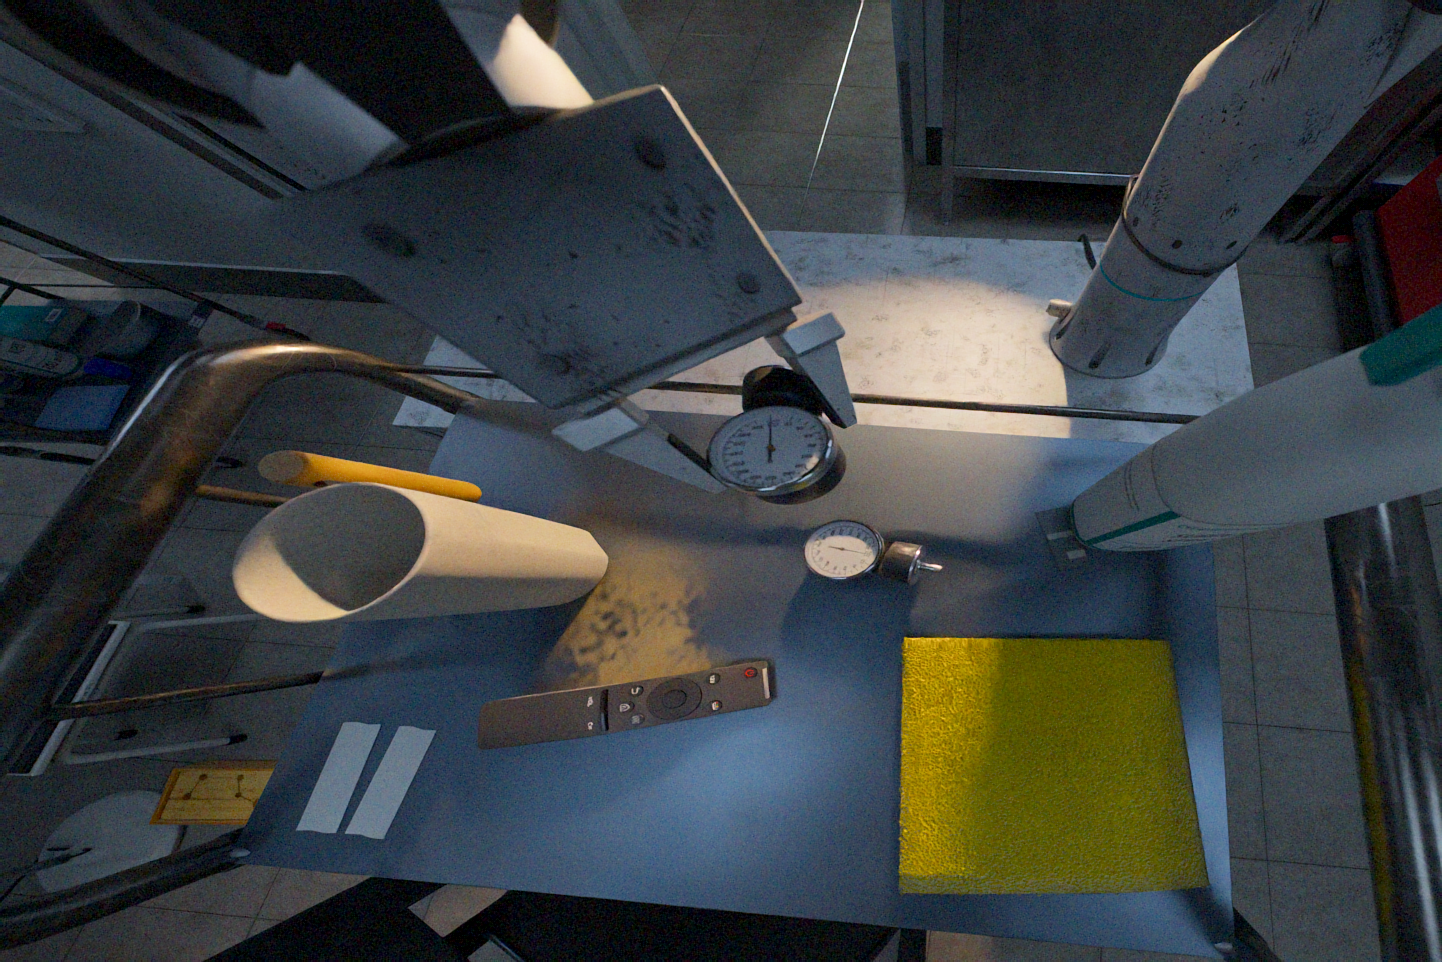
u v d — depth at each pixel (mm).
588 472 283
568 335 101
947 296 526
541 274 92
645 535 271
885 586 261
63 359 996
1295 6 200
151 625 848
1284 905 865
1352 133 1048
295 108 69
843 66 1612
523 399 487
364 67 59
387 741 238
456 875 220
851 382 492
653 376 127
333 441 1169
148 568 1070
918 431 291
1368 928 853
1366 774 156
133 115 776
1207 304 521
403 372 255
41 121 780
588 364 106
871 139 1499
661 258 100
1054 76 968
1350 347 1246
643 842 223
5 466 1151
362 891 350
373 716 241
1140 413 240
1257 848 892
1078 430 473
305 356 224
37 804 923
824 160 1471
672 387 248
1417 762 146
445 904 869
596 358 106
